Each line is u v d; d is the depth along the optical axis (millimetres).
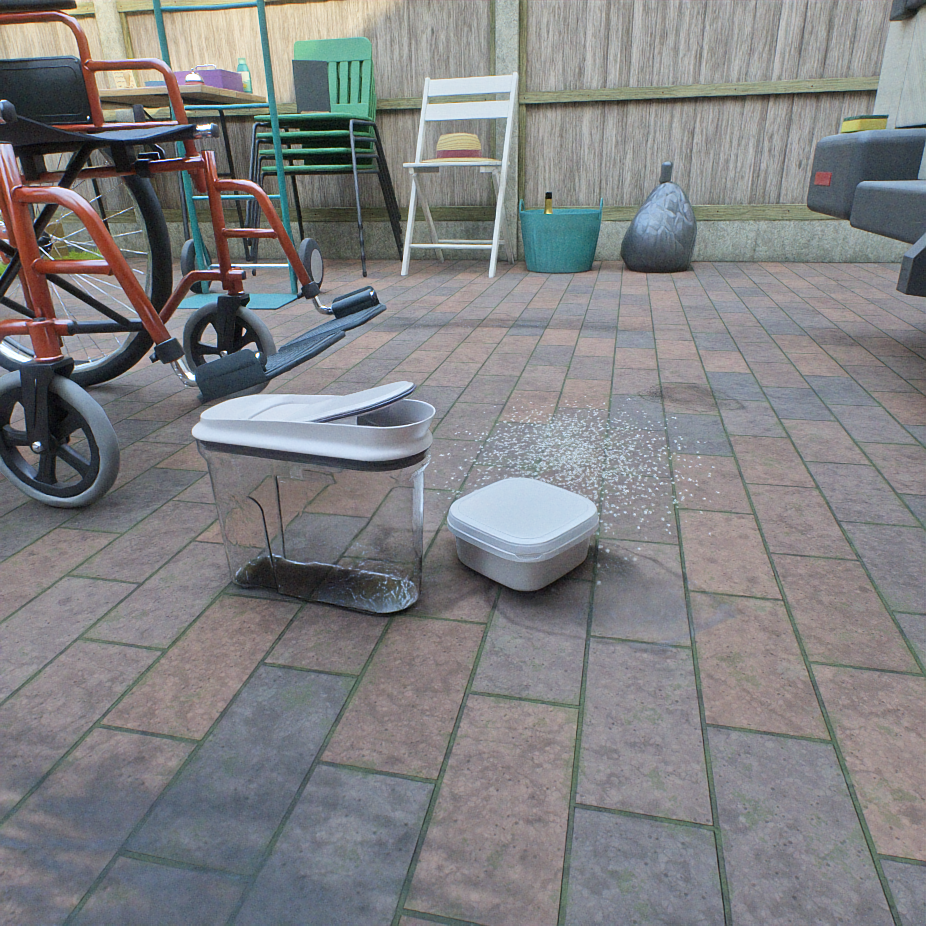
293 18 3241
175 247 3793
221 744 560
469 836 479
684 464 1064
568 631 688
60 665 655
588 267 3026
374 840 477
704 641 669
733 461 1071
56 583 787
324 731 571
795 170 3046
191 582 783
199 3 3278
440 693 610
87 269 830
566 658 650
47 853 473
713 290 2510
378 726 575
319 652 665
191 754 551
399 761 541
